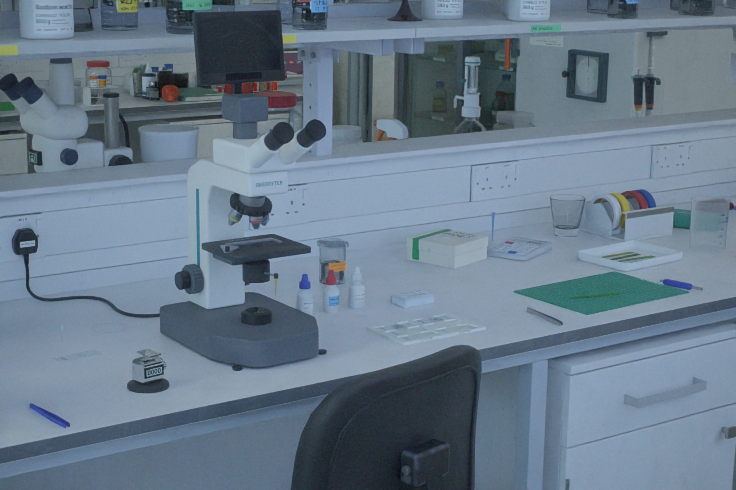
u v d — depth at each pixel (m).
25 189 2.690
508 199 3.454
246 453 3.127
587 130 3.576
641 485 2.838
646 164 3.714
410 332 2.565
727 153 3.893
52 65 2.910
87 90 5.638
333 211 3.157
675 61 6.504
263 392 2.232
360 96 9.890
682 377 2.845
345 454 1.998
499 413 2.844
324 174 3.121
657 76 6.455
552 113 6.843
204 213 2.469
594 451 2.736
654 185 3.746
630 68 6.378
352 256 3.153
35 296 2.738
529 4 3.021
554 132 3.533
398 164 3.235
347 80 9.878
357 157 3.127
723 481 2.991
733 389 2.949
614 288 2.895
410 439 2.067
